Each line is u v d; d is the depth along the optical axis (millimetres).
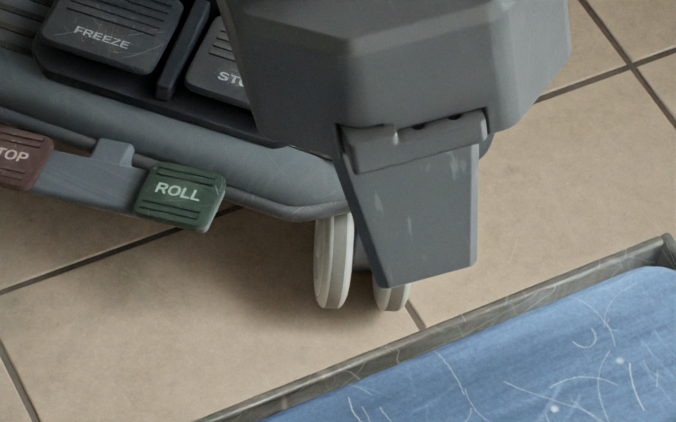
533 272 1581
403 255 385
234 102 1402
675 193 1645
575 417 604
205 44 1434
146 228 1564
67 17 1429
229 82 1410
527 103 327
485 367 611
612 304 631
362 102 316
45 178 1409
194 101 1424
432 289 1560
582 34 1737
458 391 605
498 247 1592
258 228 1576
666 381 616
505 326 621
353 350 1519
